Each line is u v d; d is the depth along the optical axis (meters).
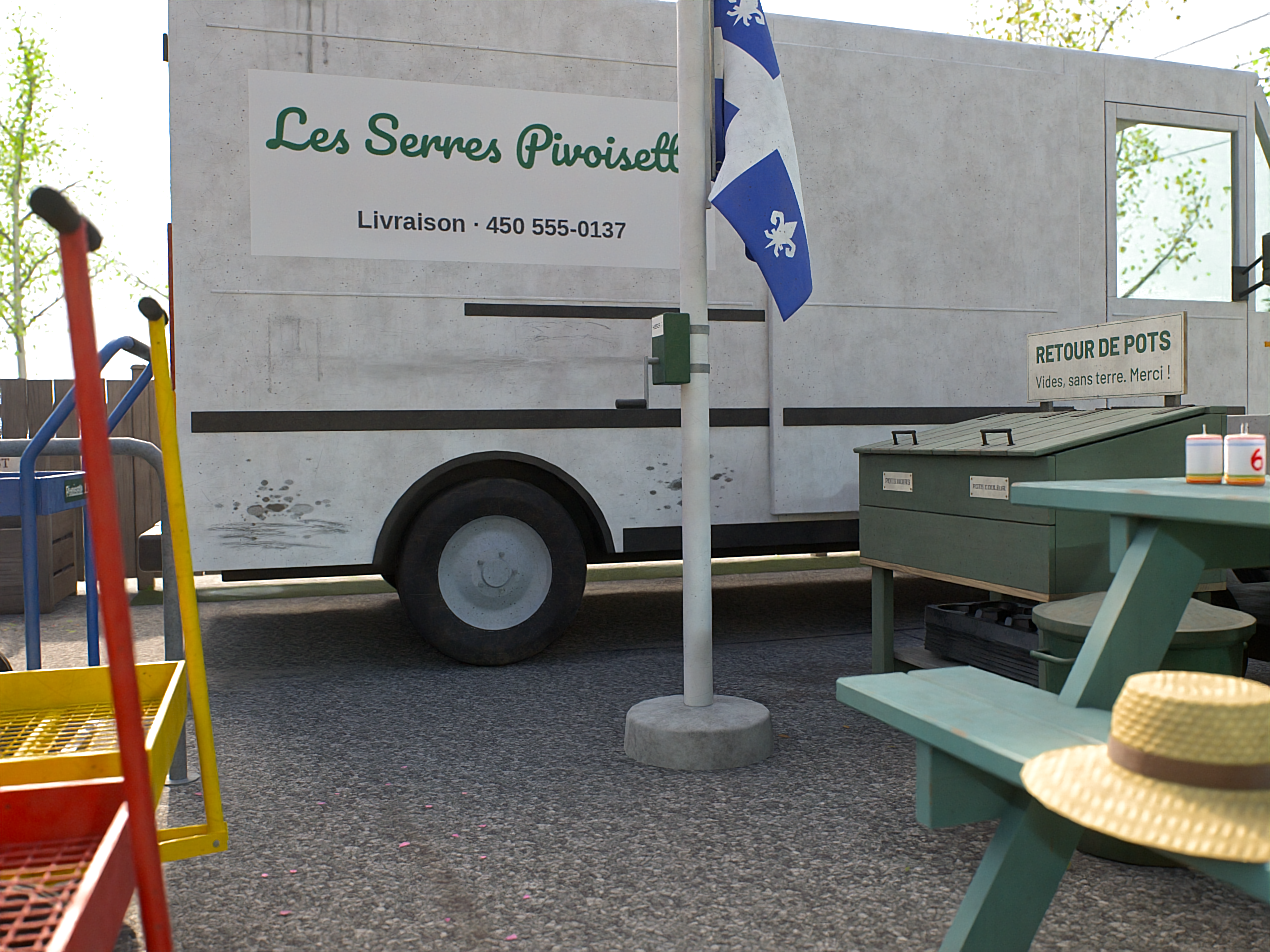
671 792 2.539
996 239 4.459
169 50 3.553
